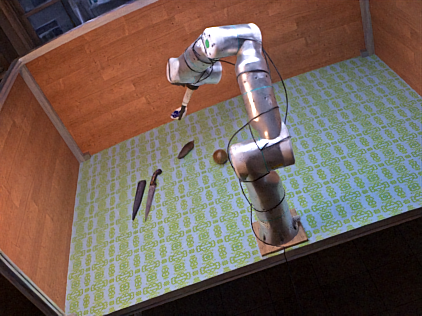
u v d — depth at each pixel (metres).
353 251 2.688
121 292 1.814
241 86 1.331
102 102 2.326
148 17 1.998
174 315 2.857
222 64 2.266
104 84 2.244
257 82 1.299
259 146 1.361
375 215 1.615
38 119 2.151
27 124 2.009
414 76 1.915
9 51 2.716
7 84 1.817
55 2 2.667
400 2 1.704
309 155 1.929
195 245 1.828
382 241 2.659
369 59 2.263
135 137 2.525
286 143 1.341
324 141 1.954
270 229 1.622
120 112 2.396
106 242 2.035
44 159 2.099
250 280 2.819
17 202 1.732
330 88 2.197
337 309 2.497
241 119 2.272
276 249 1.657
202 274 1.724
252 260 1.682
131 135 2.526
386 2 1.837
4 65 2.658
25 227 1.743
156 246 1.903
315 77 2.306
